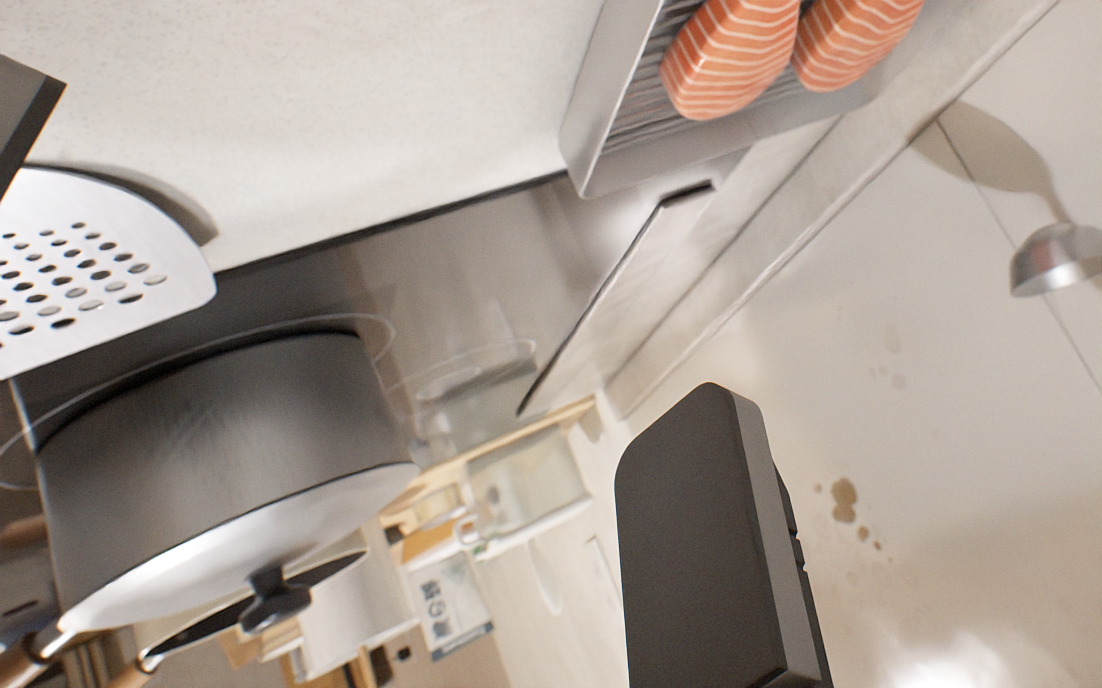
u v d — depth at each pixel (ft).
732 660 0.370
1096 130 1.837
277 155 1.387
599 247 2.385
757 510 0.402
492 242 2.022
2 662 2.001
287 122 1.325
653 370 3.742
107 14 1.011
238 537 1.781
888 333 2.525
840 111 1.974
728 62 1.451
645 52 1.486
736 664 0.368
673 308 3.480
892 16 1.590
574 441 4.937
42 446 1.898
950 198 2.204
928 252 2.314
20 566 2.522
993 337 2.208
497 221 1.931
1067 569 2.213
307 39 1.186
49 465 1.858
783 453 3.150
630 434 4.269
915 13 1.624
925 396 2.466
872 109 2.280
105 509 1.775
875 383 2.630
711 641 0.381
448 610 5.913
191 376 1.845
